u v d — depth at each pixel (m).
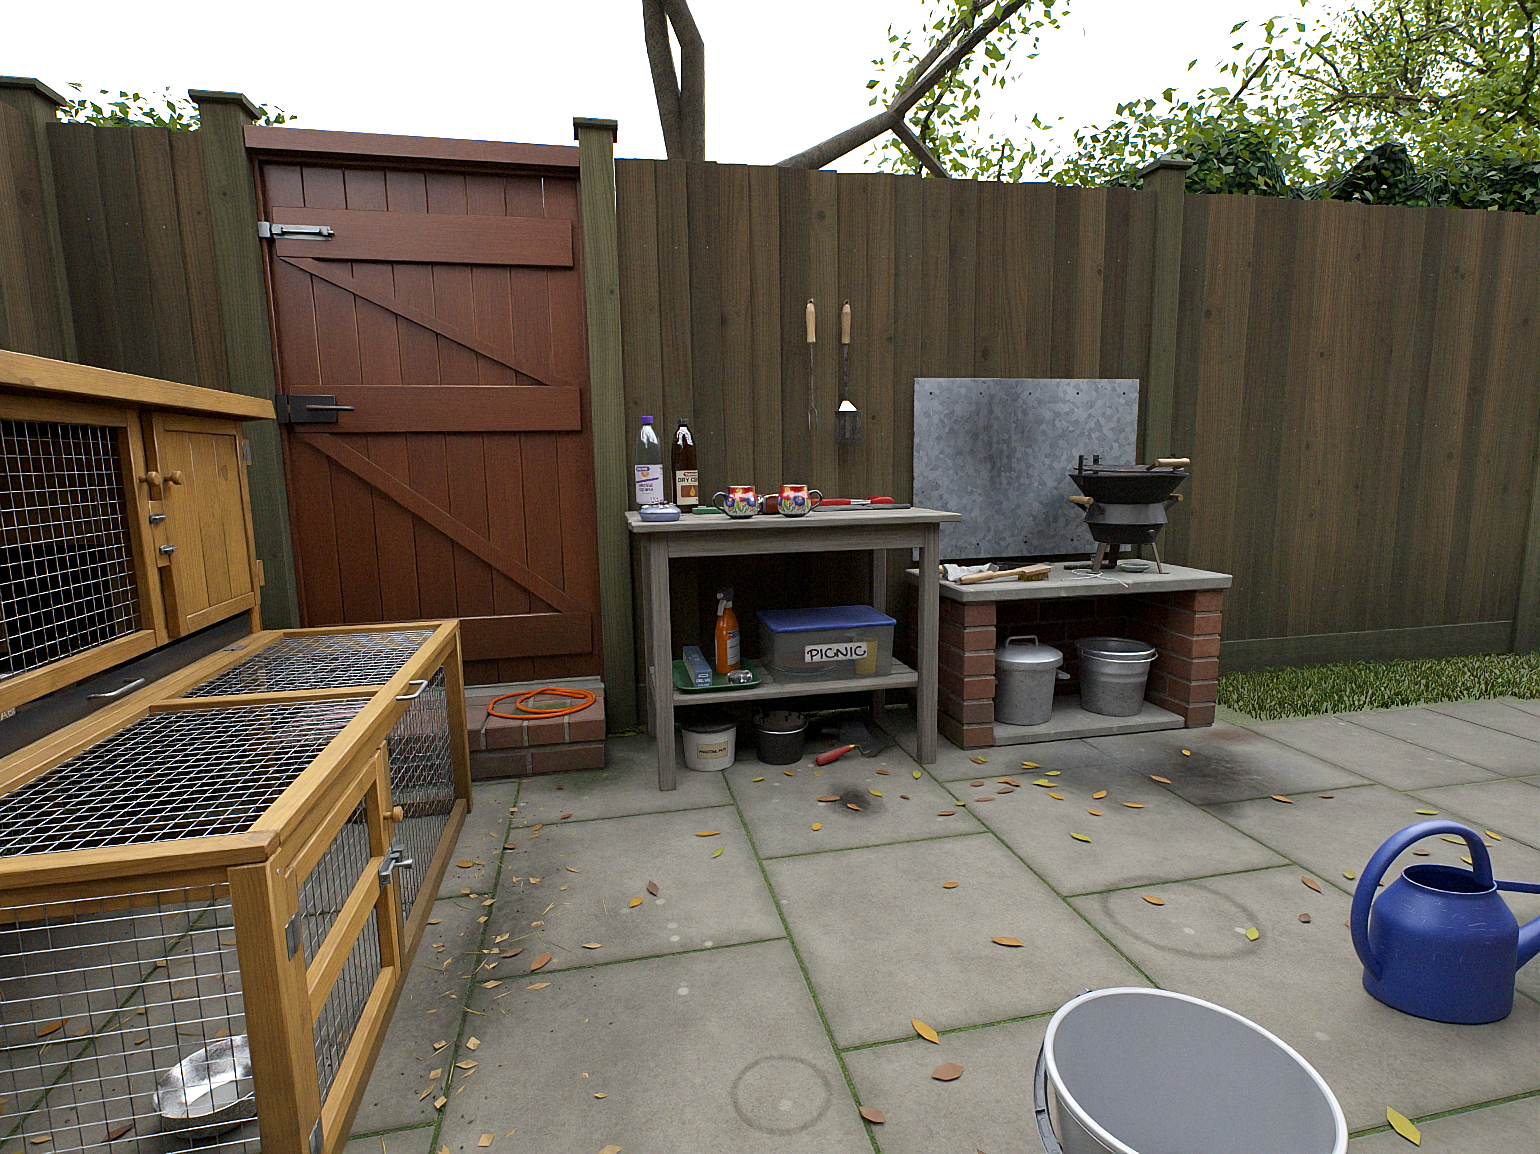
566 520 2.587
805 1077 1.156
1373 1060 1.171
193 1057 1.134
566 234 2.448
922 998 1.321
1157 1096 0.965
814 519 2.116
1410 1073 1.146
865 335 2.649
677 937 1.500
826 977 1.378
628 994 1.343
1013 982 1.357
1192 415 2.955
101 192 2.157
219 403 1.619
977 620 2.368
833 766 2.321
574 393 2.517
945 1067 1.167
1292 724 2.615
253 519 2.320
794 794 2.132
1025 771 2.261
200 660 1.626
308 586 2.451
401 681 1.447
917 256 2.651
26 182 2.066
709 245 2.507
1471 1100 1.097
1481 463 3.280
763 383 2.607
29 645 1.625
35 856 0.812
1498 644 3.424
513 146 2.339
